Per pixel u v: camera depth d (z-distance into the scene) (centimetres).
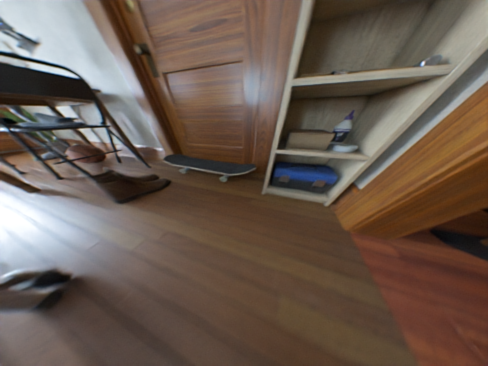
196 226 48.2
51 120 62.9
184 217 52.5
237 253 38.5
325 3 32.5
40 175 92.5
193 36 57.7
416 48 32.2
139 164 113.3
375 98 43.0
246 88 64.4
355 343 23.1
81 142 154.5
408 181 28.8
